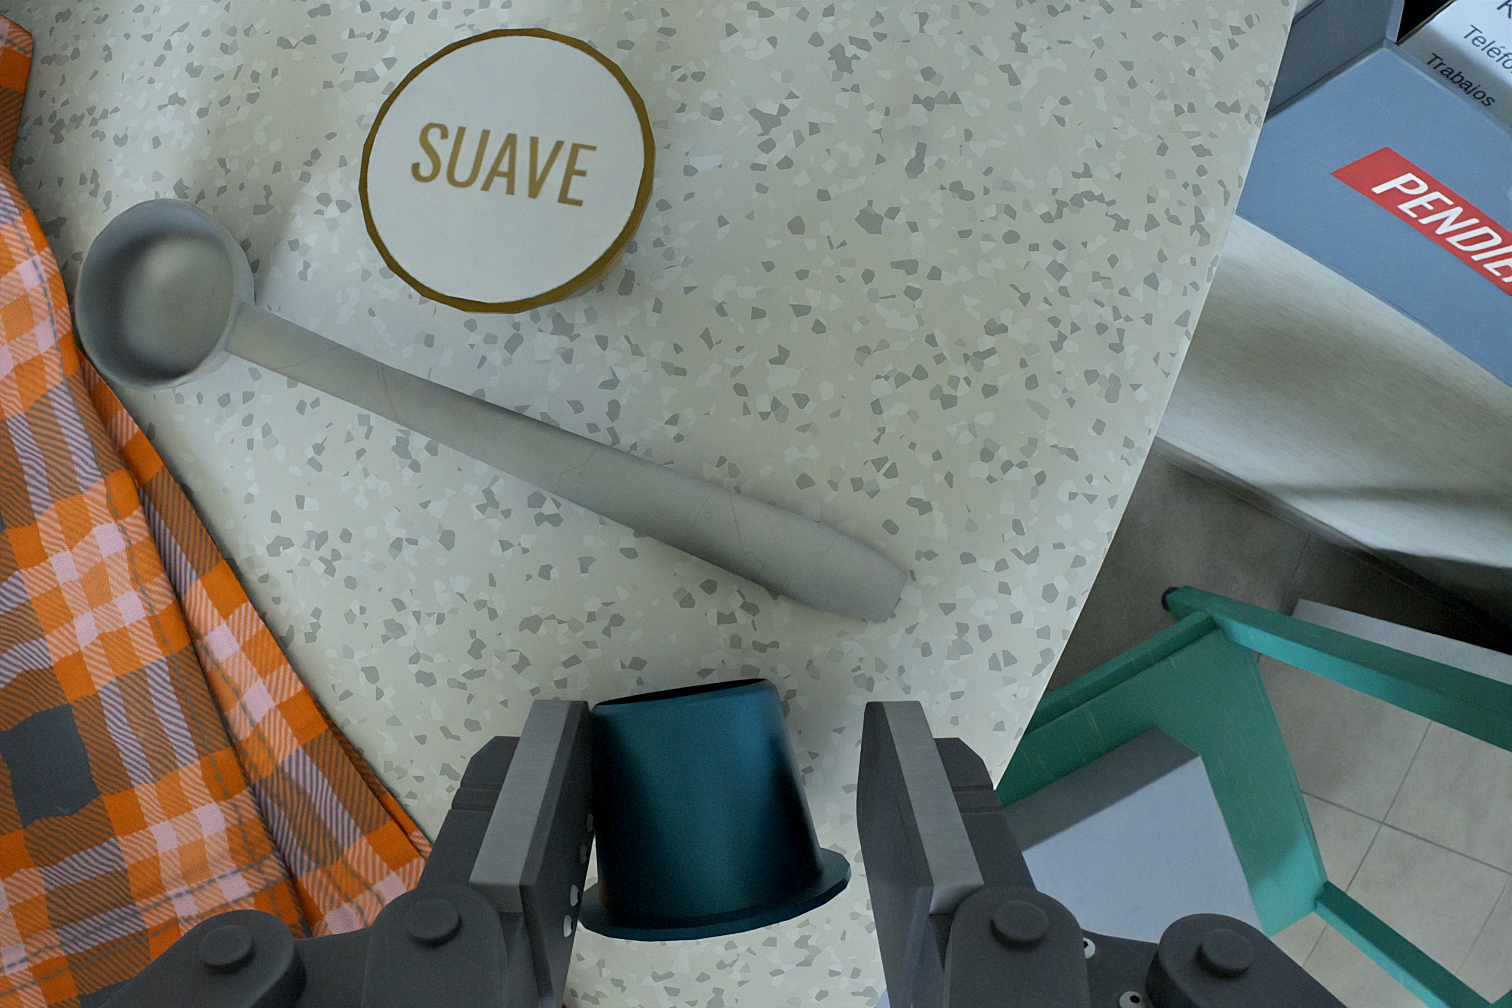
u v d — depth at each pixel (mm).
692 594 128
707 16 122
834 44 122
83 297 113
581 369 127
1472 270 236
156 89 126
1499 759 999
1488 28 165
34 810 126
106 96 126
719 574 128
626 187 97
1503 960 1020
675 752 101
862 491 127
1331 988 1030
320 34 124
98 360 114
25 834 124
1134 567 999
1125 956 73
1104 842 769
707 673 129
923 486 126
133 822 129
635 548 128
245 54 125
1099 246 123
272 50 125
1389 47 169
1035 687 128
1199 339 566
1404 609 990
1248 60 120
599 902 107
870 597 124
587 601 129
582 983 134
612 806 103
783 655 129
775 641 129
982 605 127
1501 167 182
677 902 97
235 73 125
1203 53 120
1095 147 122
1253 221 291
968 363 125
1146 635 1004
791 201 124
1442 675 526
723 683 125
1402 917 1020
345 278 127
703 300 126
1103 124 122
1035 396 125
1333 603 993
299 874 132
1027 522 126
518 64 96
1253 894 871
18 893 121
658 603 129
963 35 121
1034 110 122
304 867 132
